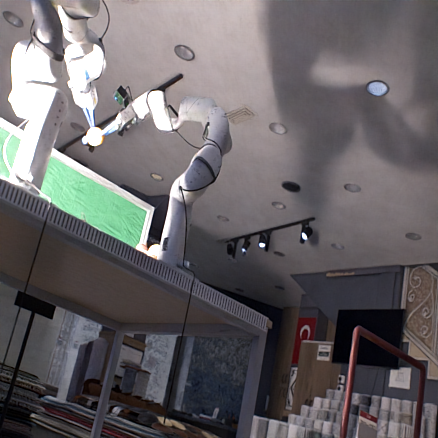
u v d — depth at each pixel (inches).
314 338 379.88
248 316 81.42
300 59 176.15
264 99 200.75
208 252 376.73
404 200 236.84
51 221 64.64
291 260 343.26
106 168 298.89
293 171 241.98
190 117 92.92
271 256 347.33
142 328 114.79
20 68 68.99
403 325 281.82
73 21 74.61
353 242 291.42
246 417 81.27
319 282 344.72
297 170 240.17
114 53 202.60
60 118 70.54
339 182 238.98
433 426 246.30
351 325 307.14
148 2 173.26
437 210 236.45
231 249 332.39
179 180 80.48
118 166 291.88
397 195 234.76
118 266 71.16
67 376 420.30
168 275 73.78
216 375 444.99
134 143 262.51
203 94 209.20
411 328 287.67
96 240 67.83
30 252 86.55
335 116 197.61
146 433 156.52
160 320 106.88
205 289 77.26
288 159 233.99
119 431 166.50
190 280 75.76
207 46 183.66
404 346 283.15
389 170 219.14
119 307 107.07
